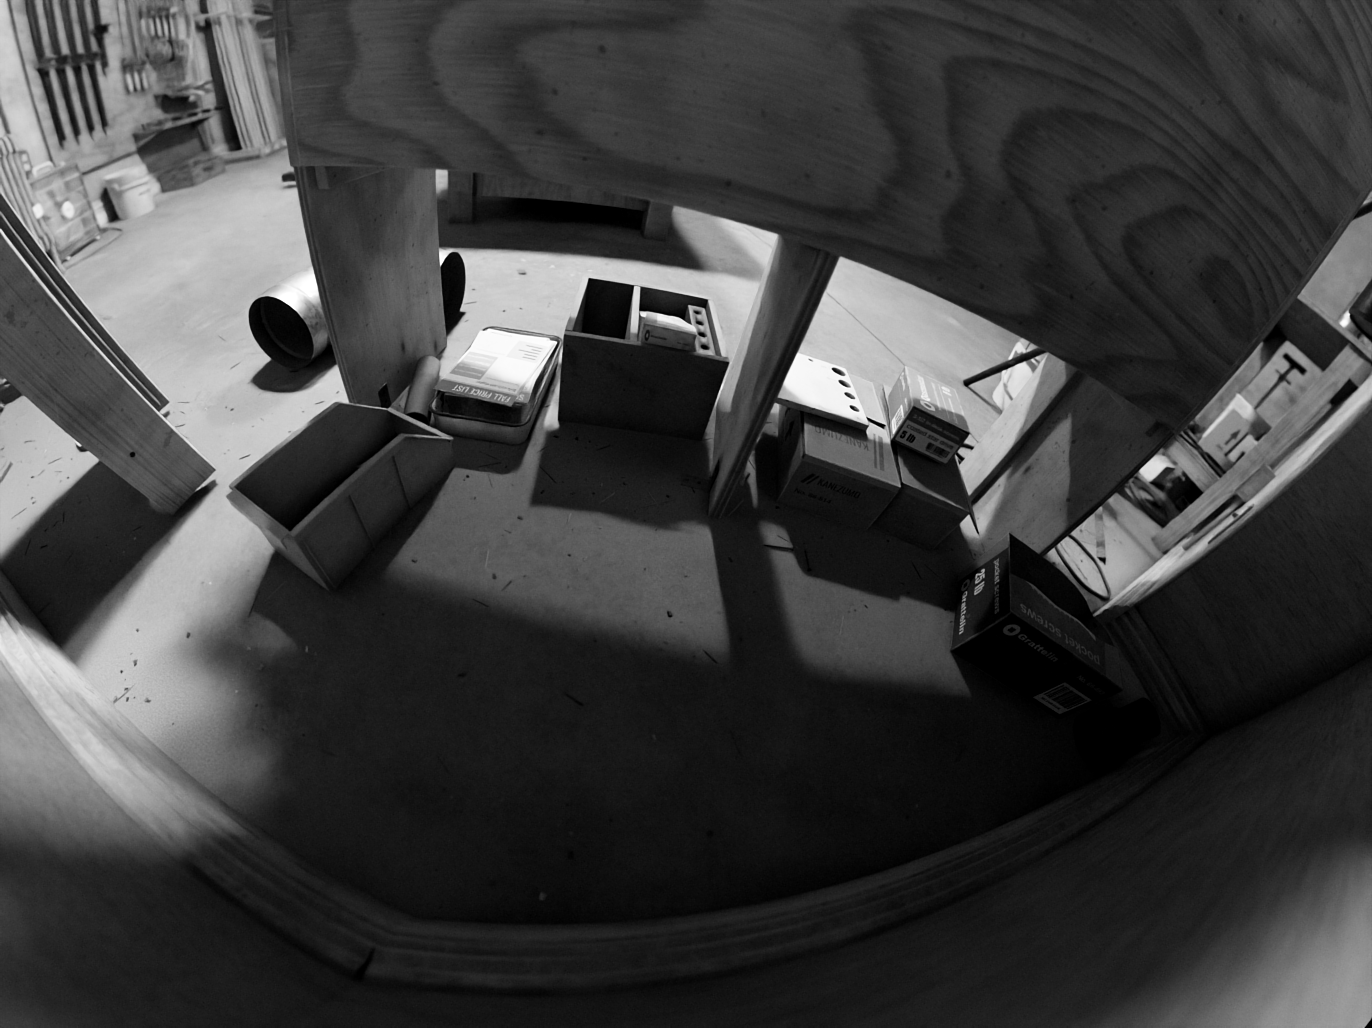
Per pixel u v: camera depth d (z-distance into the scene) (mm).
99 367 304
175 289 852
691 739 464
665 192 361
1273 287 239
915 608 650
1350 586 231
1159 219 257
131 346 670
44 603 318
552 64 283
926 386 747
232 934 142
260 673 390
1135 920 112
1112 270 310
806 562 668
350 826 325
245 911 174
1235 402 991
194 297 837
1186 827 178
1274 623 338
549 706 458
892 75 253
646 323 653
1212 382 347
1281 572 333
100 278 846
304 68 268
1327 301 929
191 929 121
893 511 708
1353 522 230
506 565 561
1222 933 64
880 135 292
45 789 118
